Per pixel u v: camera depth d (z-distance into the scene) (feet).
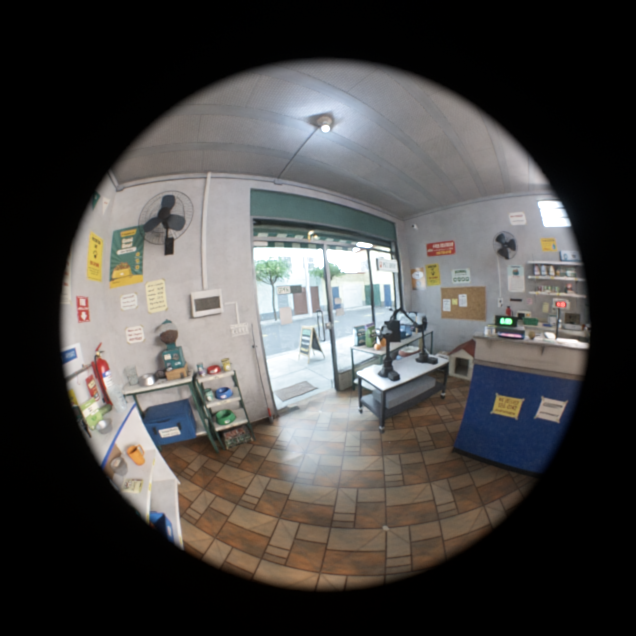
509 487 1.727
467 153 3.495
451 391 6.961
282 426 6.306
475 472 2.765
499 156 2.817
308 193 6.888
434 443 4.384
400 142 3.936
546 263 4.134
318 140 4.048
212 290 5.074
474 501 1.973
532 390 2.054
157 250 4.004
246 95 1.778
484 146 2.744
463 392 6.604
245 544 1.747
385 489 3.249
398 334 7.936
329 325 8.136
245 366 6.089
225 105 1.881
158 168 2.979
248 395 6.181
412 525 2.053
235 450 4.864
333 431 5.879
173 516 1.684
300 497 3.262
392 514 2.486
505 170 3.382
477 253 7.568
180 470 3.445
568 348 1.251
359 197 8.318
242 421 5.181
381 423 5.328
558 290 3.691
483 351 3.090
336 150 4.615
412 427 5.399
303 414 7.066
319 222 7.519
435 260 9.876
